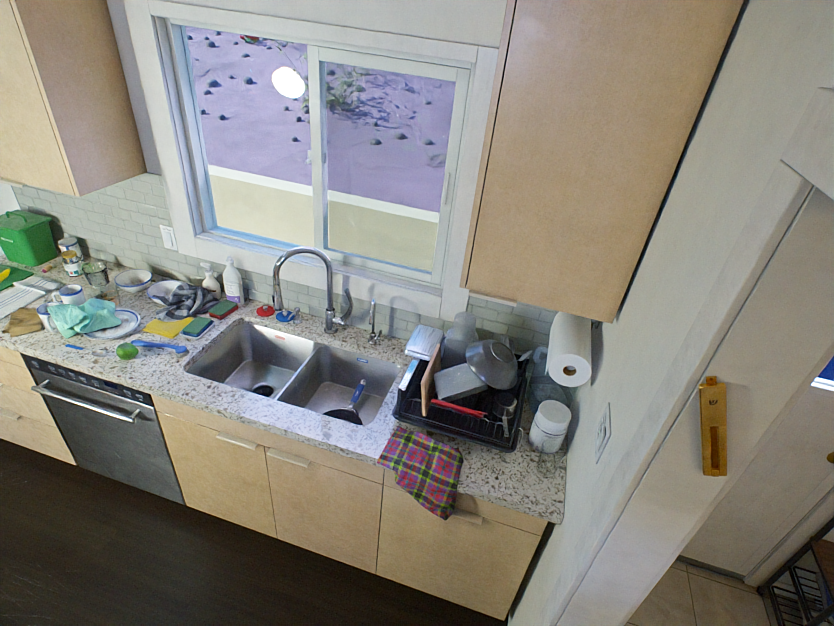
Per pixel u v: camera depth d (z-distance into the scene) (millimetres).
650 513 895
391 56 1517
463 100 1532
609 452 1117
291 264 2008
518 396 1787
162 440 1922
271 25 1513
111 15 1666
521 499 1463
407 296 1924
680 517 878
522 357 1756
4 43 1466
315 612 1966
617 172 1160
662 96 1050
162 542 2138
